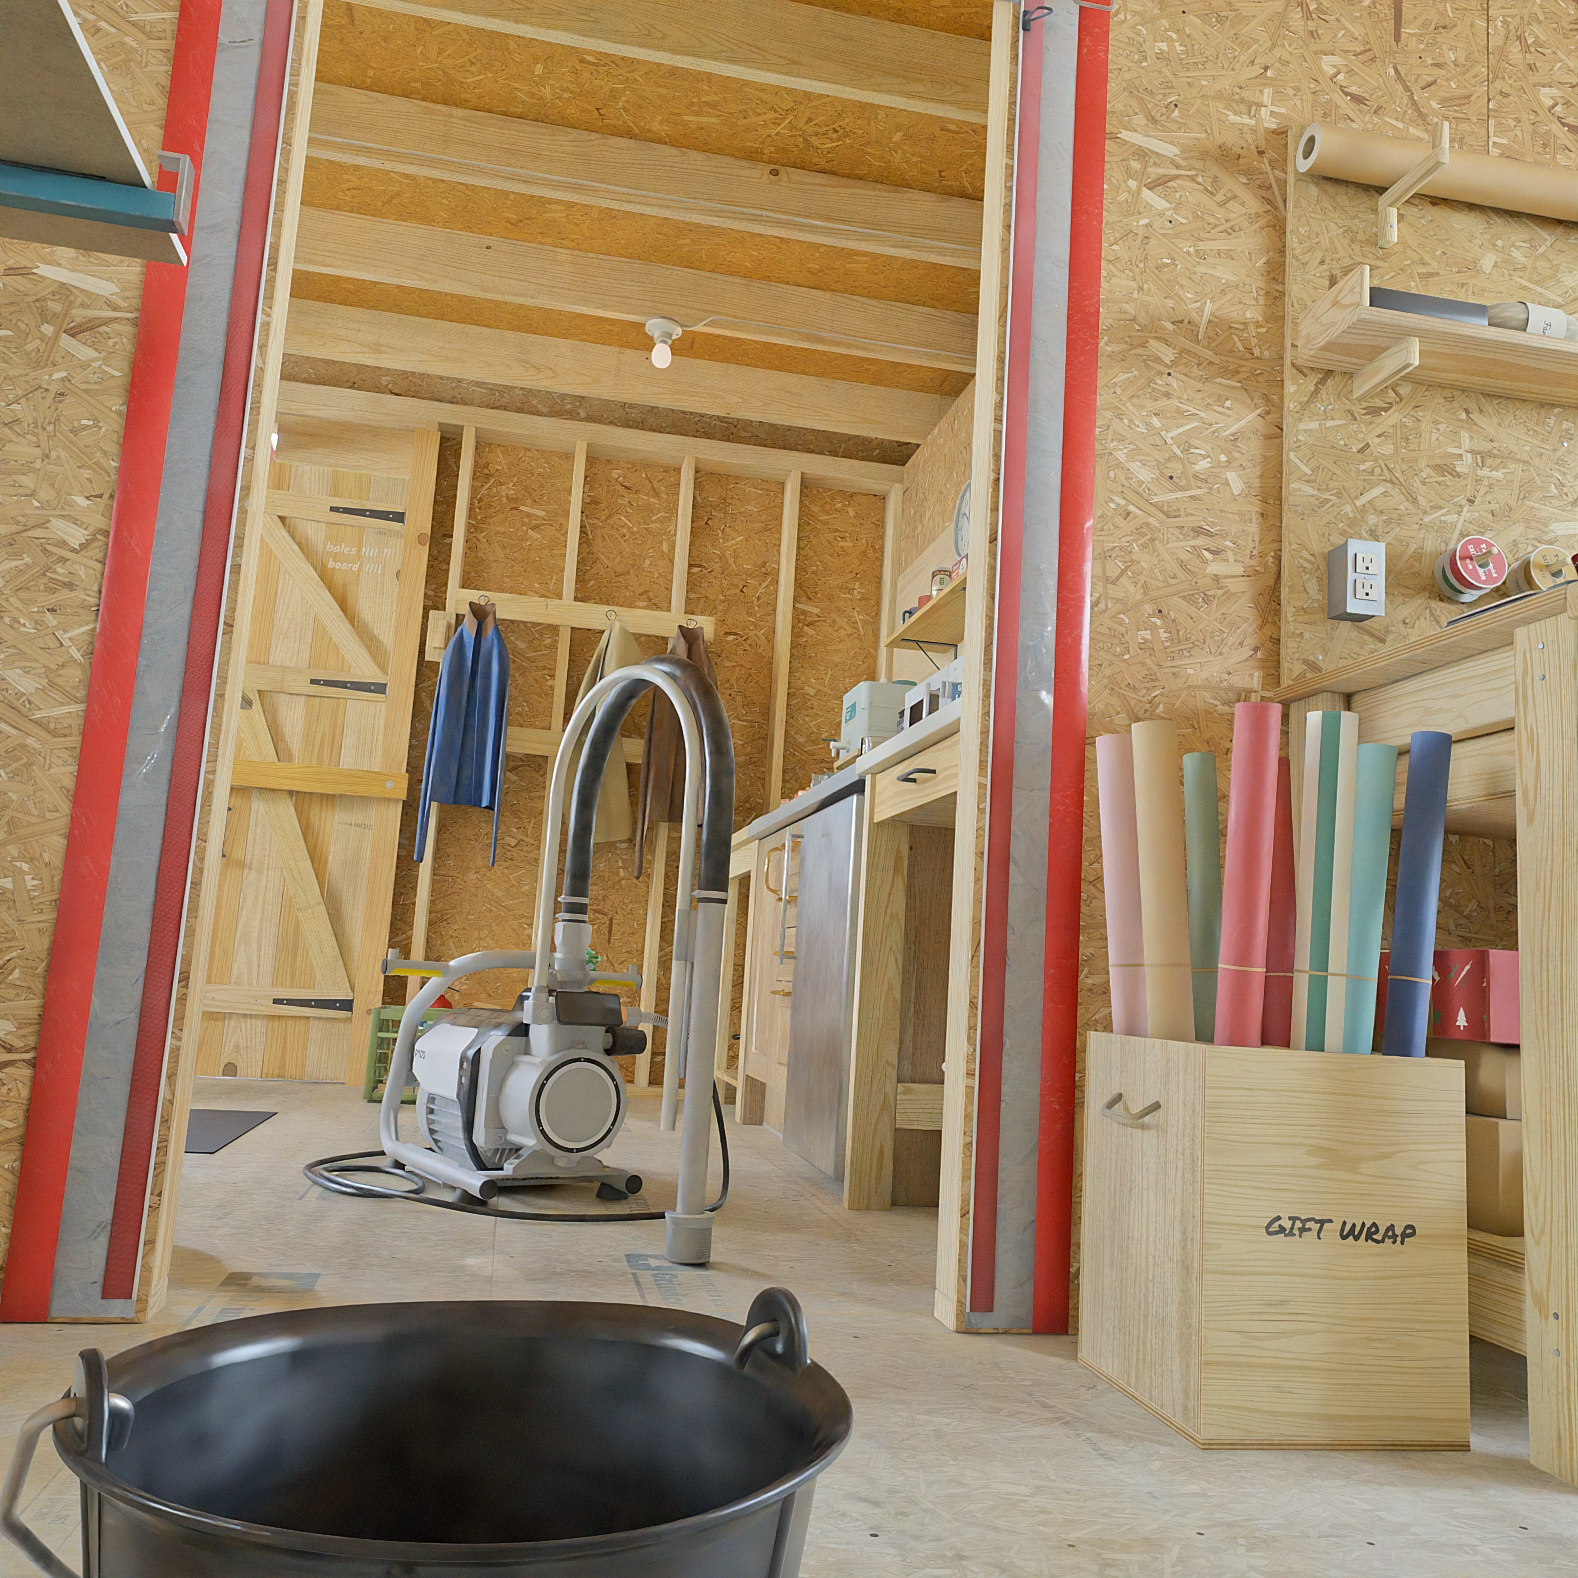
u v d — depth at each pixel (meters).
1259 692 1.954
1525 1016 1.443
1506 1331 1.485
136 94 1.747
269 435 1.791
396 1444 0.663
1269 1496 1.245
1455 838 1.985
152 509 1.682
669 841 5.001
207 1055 4.493
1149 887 1.578
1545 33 2.206
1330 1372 1.396
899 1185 2.751
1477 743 1.667
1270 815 1.455
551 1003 2.448
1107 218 2.005
